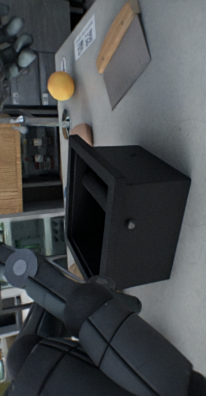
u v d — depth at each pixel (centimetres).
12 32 38.2
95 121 68.3
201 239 39.1
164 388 11.5
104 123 63.8
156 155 46.9
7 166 148.9
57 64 91.9
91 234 55.4
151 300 52.0
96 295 14.5
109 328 13.2
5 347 272.2
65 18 261.2
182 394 11.5
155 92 45.8
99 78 64.3
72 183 50.3
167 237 42.6
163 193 39.0
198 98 37.4
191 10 37.3
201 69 36.5
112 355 12.4
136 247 41.2
